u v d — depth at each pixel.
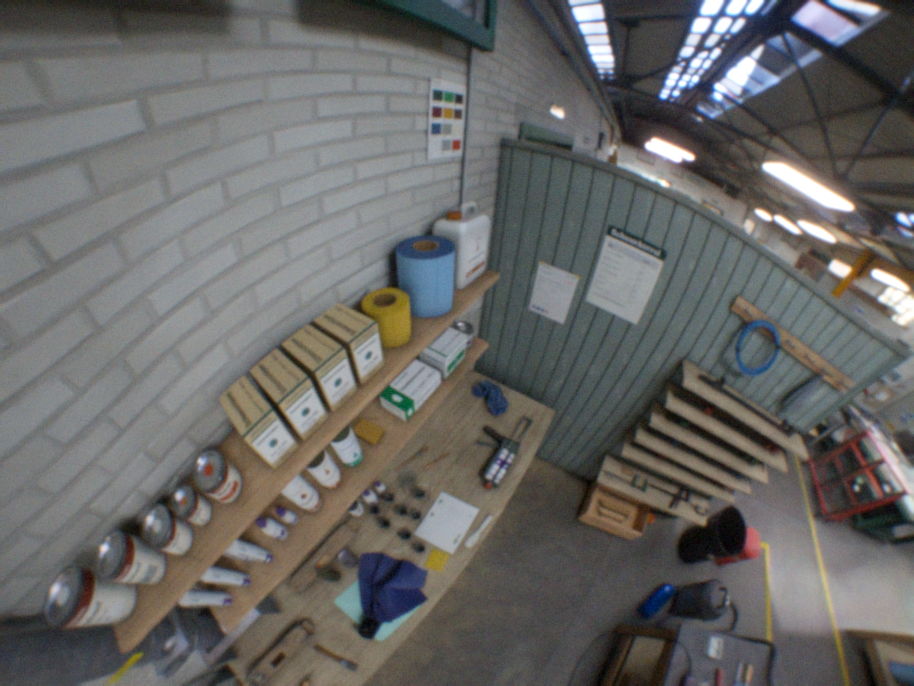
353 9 0.255
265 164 0.377
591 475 2.090
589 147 2.844
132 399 0.276
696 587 1.027
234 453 0.503
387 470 1.352
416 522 1.166
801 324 0.567
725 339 0.918
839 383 0.464
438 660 1.062
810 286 0.474
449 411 1.632
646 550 1.583
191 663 0.358
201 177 0.276
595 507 1.958
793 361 0.653
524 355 1.780
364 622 0.729
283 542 0.642
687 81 2.773
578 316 1.408
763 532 1.294
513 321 1.676
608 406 1.610
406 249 0.772
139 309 0.262
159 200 0.225
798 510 1.287
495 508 1.232
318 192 0.524
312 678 0.492
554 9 0.708
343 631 0.708
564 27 0.889
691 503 1.397
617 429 1.664
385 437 0.974
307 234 0.560
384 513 1.185
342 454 0.799
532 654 1.073
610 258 1.127
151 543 0.230
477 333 1.871
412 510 1.209
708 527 1.262
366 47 0.352
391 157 0.645
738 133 1.694
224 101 0.223
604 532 1.786
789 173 1.166
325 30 0.258
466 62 0.607
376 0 0.211
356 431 0.954
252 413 0.440
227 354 0.489
